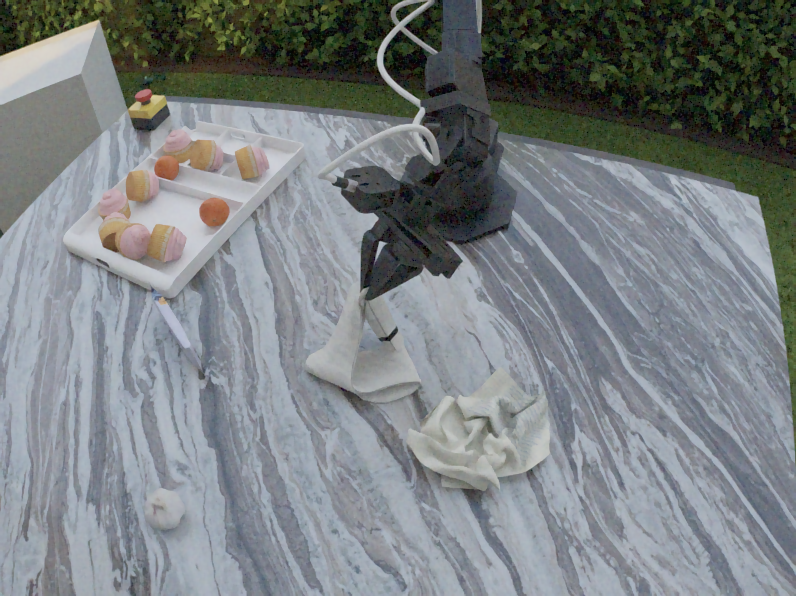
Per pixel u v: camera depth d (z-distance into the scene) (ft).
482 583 1.804
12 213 5.319
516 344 2.493
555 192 3.182
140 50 9.828
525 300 2.658
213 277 2.856
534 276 2.757
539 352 2.457
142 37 9.455
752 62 6.426
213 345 2.564
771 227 6.296
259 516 2.009
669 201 3.106
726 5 6.208
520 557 1.858
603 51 7.440
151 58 10.346
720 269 2.728
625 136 7.650
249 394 2.381
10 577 1.774
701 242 2.869
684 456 2.058
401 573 1.848
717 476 1.976
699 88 7.297
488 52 7.874
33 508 1.988
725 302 2.577
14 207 5.283
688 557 1.769
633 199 3.124
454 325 2.581
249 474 2.129
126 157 3.699
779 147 7.458
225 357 2.516
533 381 2.359
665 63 7.121
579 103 8.178
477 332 2.548
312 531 1.967
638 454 2.090
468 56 1.978
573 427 2.199
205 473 2.132
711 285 2.658
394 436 2.224
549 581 1.785
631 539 1.855
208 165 3.352
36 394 2.390
